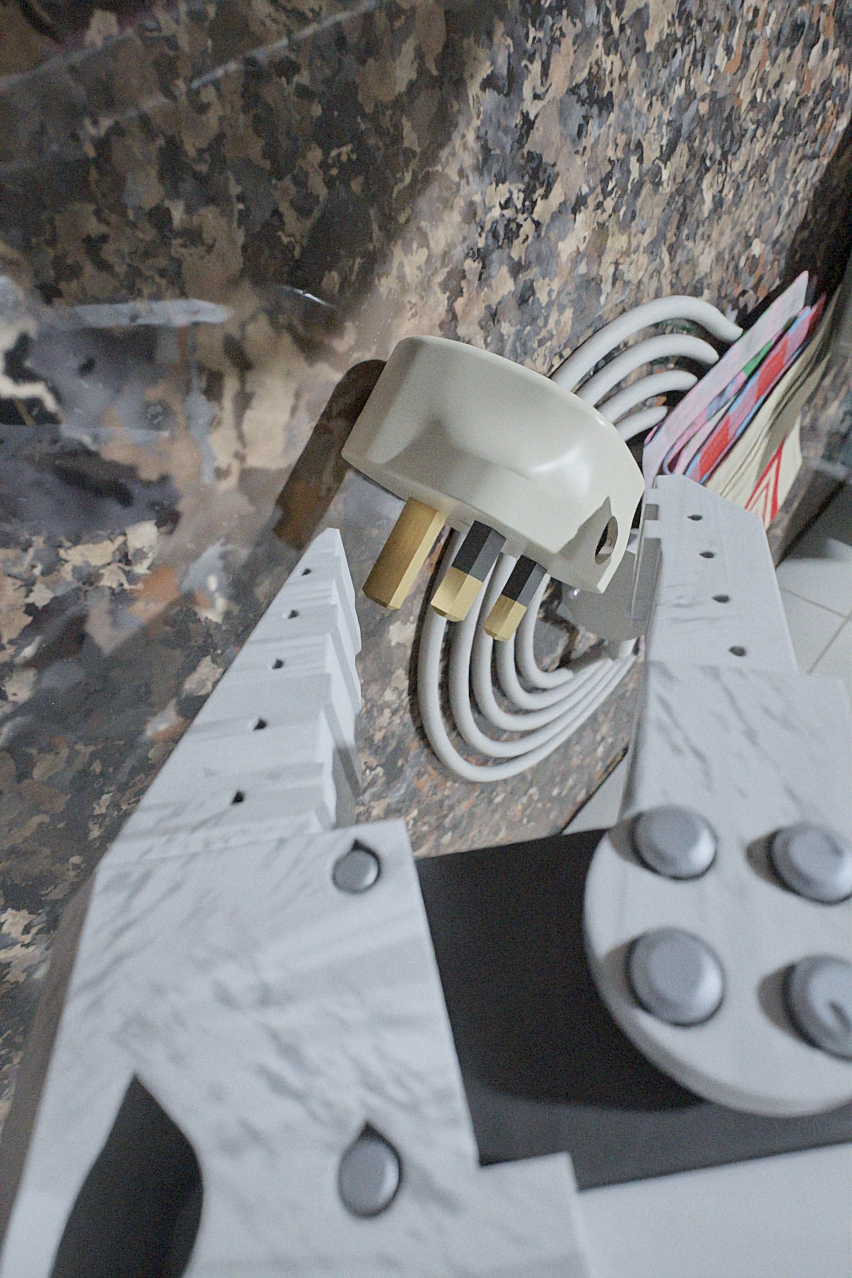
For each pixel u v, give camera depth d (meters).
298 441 0.126
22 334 0.086
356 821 0.213
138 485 0.107
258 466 0.122
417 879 0.059
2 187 0.078
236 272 0.102
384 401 0.119
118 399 0.098
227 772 0.072
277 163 0.099
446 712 0.223
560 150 0.139
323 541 0.106
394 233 0.119
